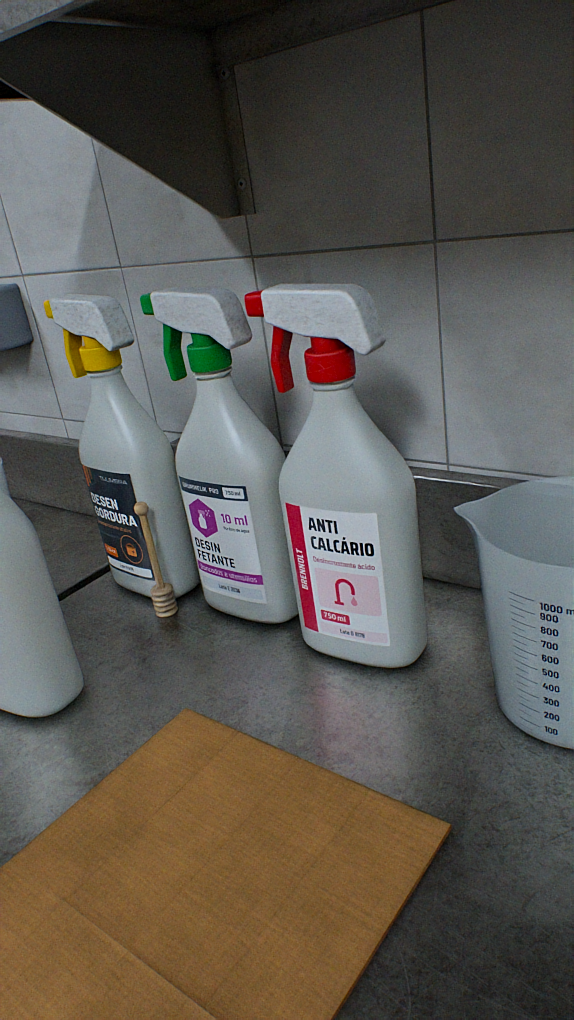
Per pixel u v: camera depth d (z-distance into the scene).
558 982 0.322
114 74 0.513
